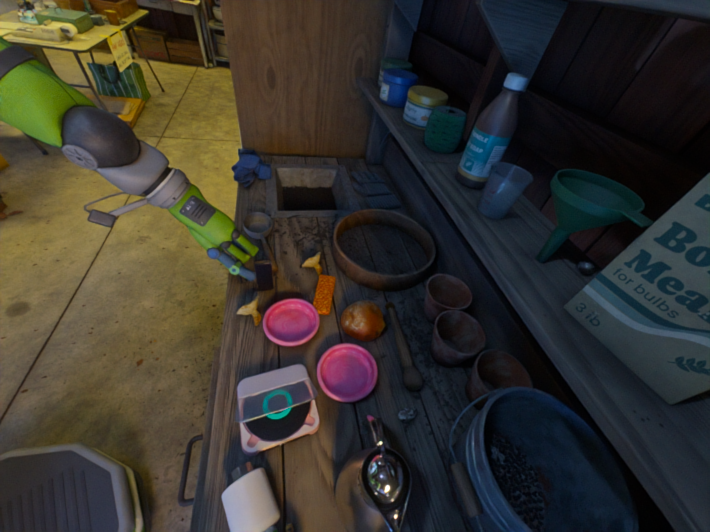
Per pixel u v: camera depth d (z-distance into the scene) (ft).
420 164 2.087
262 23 3.340
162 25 15.450
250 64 3.573
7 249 5.722
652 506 1.388
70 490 2.894
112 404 4.166
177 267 6.006
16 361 4.393
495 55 2.172
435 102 2.402
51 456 3.051
